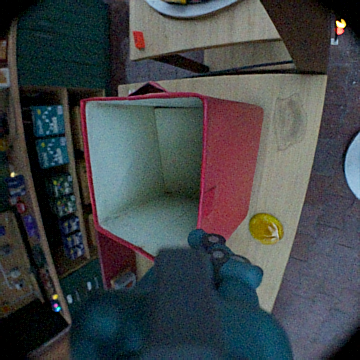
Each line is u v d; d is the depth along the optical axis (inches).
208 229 12.20
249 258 22.20
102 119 16.20
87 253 82.95
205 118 9.04
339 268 45.76
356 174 38.07
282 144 17.33
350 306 45.47
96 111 15.56
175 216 19.71
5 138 62.85
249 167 17.02
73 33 57.56
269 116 17.34
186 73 56.71
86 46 62.22
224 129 10.91
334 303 48.14
